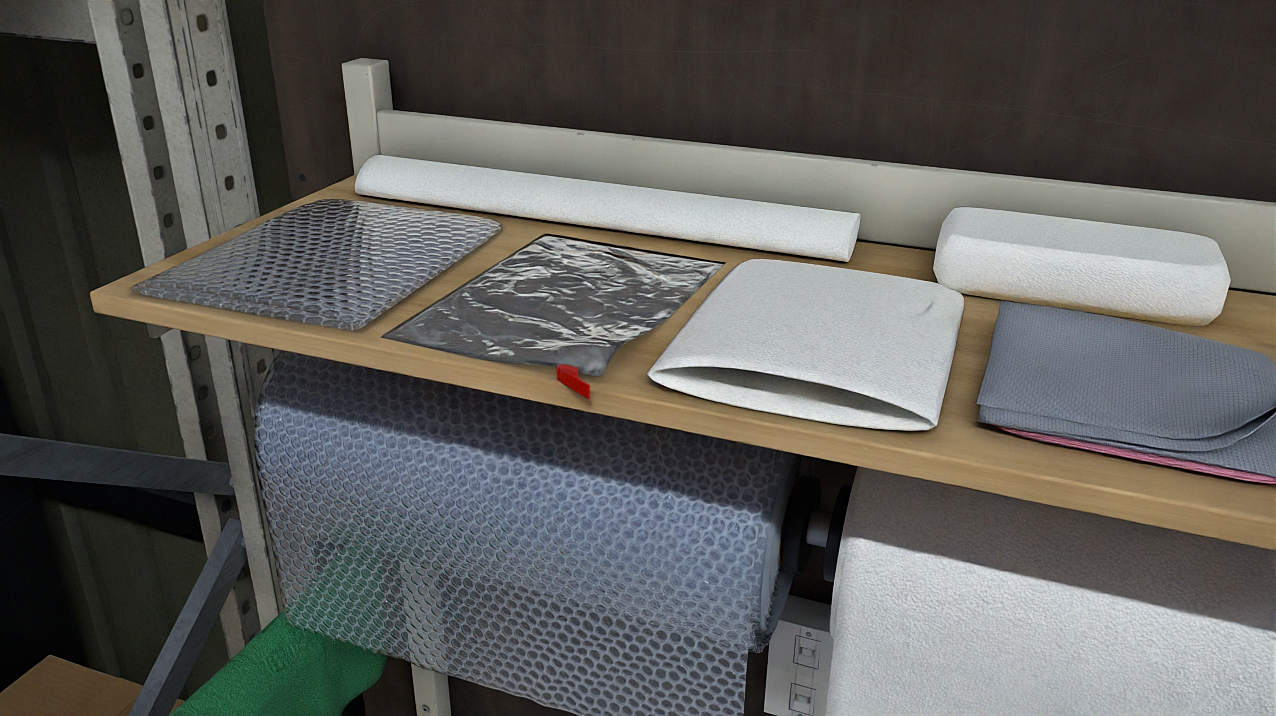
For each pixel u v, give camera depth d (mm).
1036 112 755
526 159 876
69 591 1758
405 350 617
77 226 1412
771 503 695
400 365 619
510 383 594
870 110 798
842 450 533
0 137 1372
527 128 864
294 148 1015
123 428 1554
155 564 1664
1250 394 523
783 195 806
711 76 833
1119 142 743
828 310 635
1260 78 696
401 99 947
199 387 1133
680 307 678
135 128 966
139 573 1663
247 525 1144
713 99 840
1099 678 632
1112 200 721
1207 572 613
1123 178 752
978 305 685
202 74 947
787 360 558
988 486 511
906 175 765
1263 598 601
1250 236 698
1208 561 615
